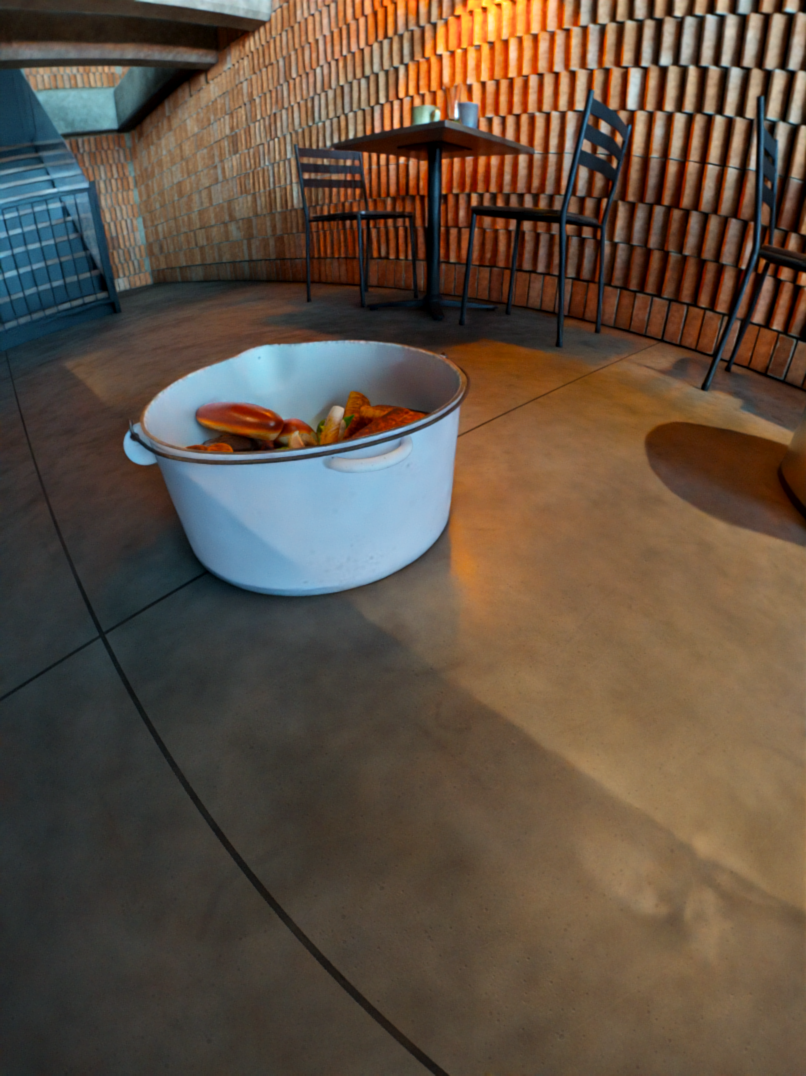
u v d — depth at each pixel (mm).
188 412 580
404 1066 173
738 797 295
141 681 393
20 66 1480
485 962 224
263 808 308
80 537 576
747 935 210
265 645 436
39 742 328
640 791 312
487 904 255
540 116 1375
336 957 226
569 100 1271
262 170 2602
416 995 208
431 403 637
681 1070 152
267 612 471
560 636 444
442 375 586
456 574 518
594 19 1006
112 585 498
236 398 655
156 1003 187
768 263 1047
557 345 1362
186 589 496
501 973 217
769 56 752
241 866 272
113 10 1306
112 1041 162
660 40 923
